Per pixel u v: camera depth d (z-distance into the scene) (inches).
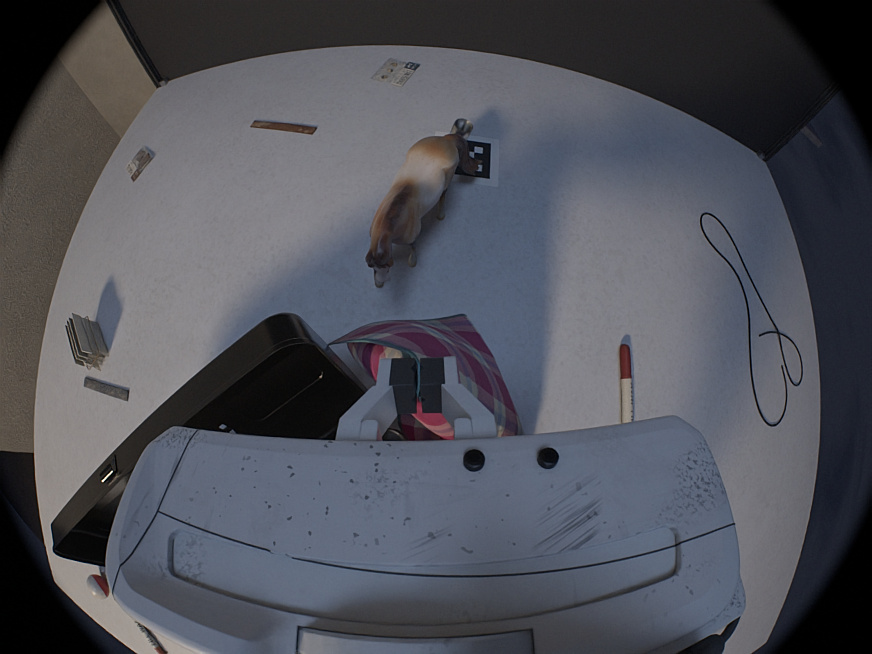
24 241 18.22
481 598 2.45
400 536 2.90
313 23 18.18
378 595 2.48
